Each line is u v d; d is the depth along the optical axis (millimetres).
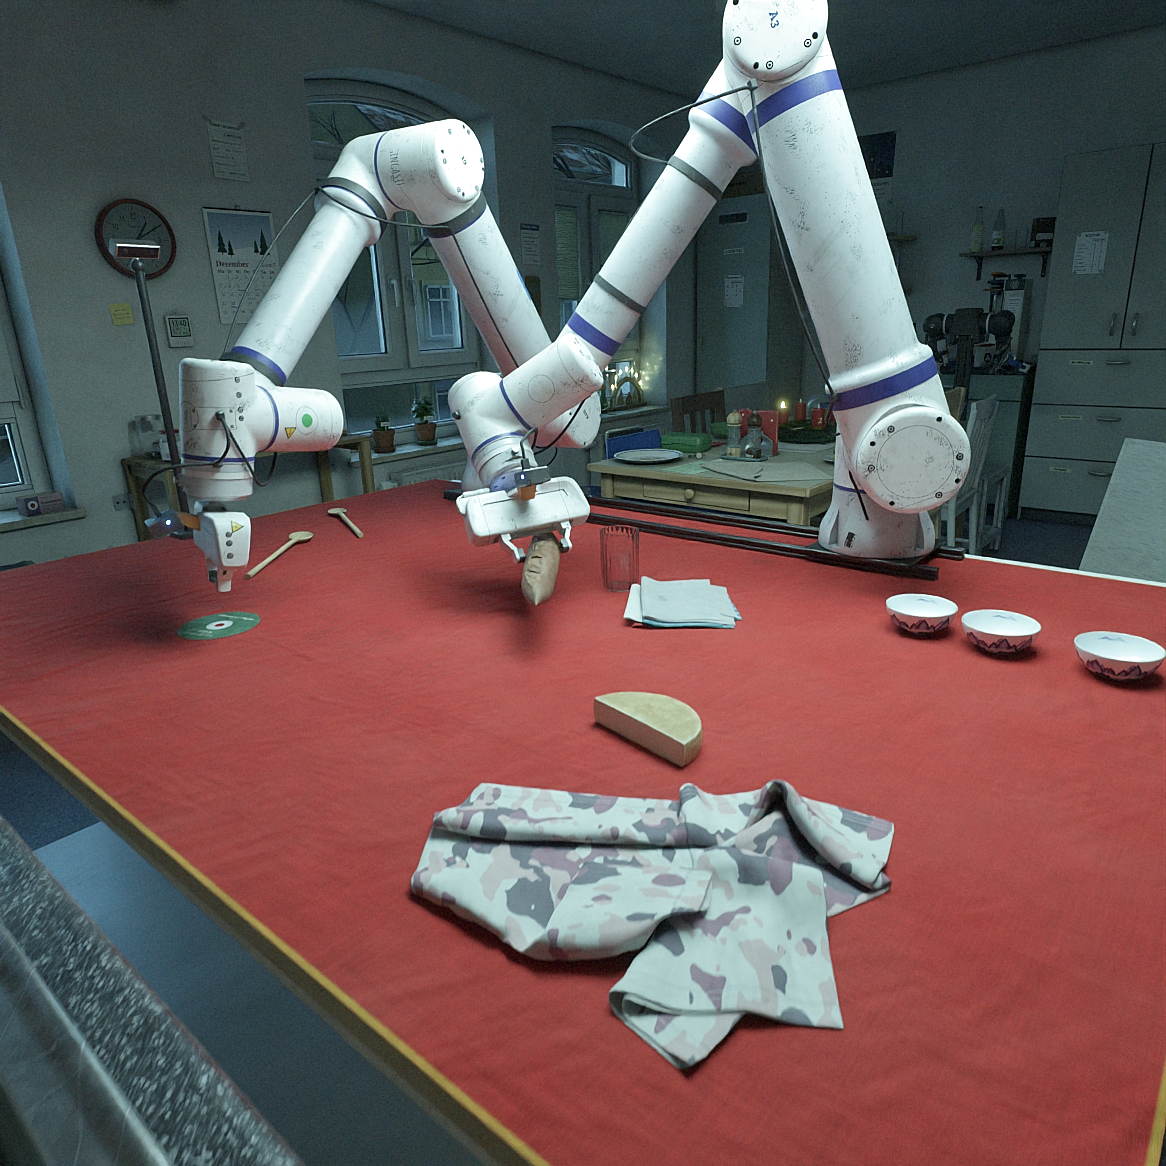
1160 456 2593
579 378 1264
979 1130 454
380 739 904
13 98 2746
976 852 683
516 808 761
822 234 1132
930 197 5229
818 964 570
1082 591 1285
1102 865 662
